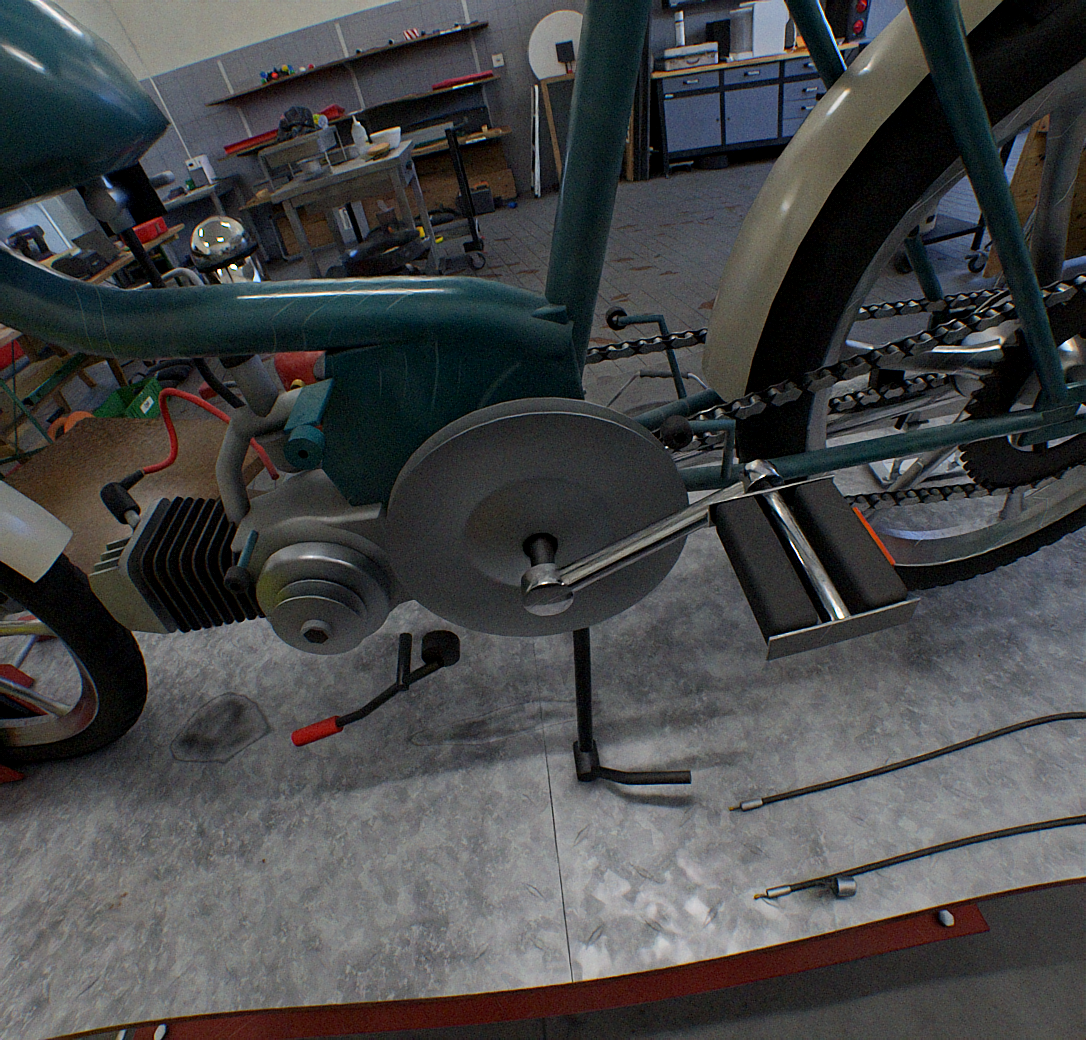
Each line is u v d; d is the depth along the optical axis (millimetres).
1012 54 237
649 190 4155
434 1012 781
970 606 570
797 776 490
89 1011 441
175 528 431
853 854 429
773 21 3633
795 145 292
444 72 4102
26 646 784
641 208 3787
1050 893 753
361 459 383
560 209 295
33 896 525
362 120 4282
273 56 3865
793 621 226
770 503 282
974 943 731
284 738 625
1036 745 452
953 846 409
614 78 243
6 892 533
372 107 3774
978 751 462
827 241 300
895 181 273
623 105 253
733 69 3797
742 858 449
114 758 639
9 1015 452
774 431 390
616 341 2324
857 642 575
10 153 205
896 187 275
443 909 464
